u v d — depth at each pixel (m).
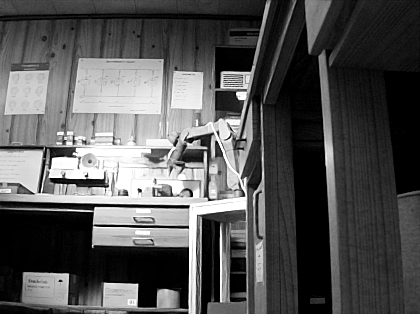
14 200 2.561
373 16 0.587
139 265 3.179
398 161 1.682
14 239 3.183
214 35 3.683
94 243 2.544
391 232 0.656
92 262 3.169
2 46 3.589
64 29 3.647
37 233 3.204
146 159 3.366
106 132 3.427
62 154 3.320
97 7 3.592
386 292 0.633
